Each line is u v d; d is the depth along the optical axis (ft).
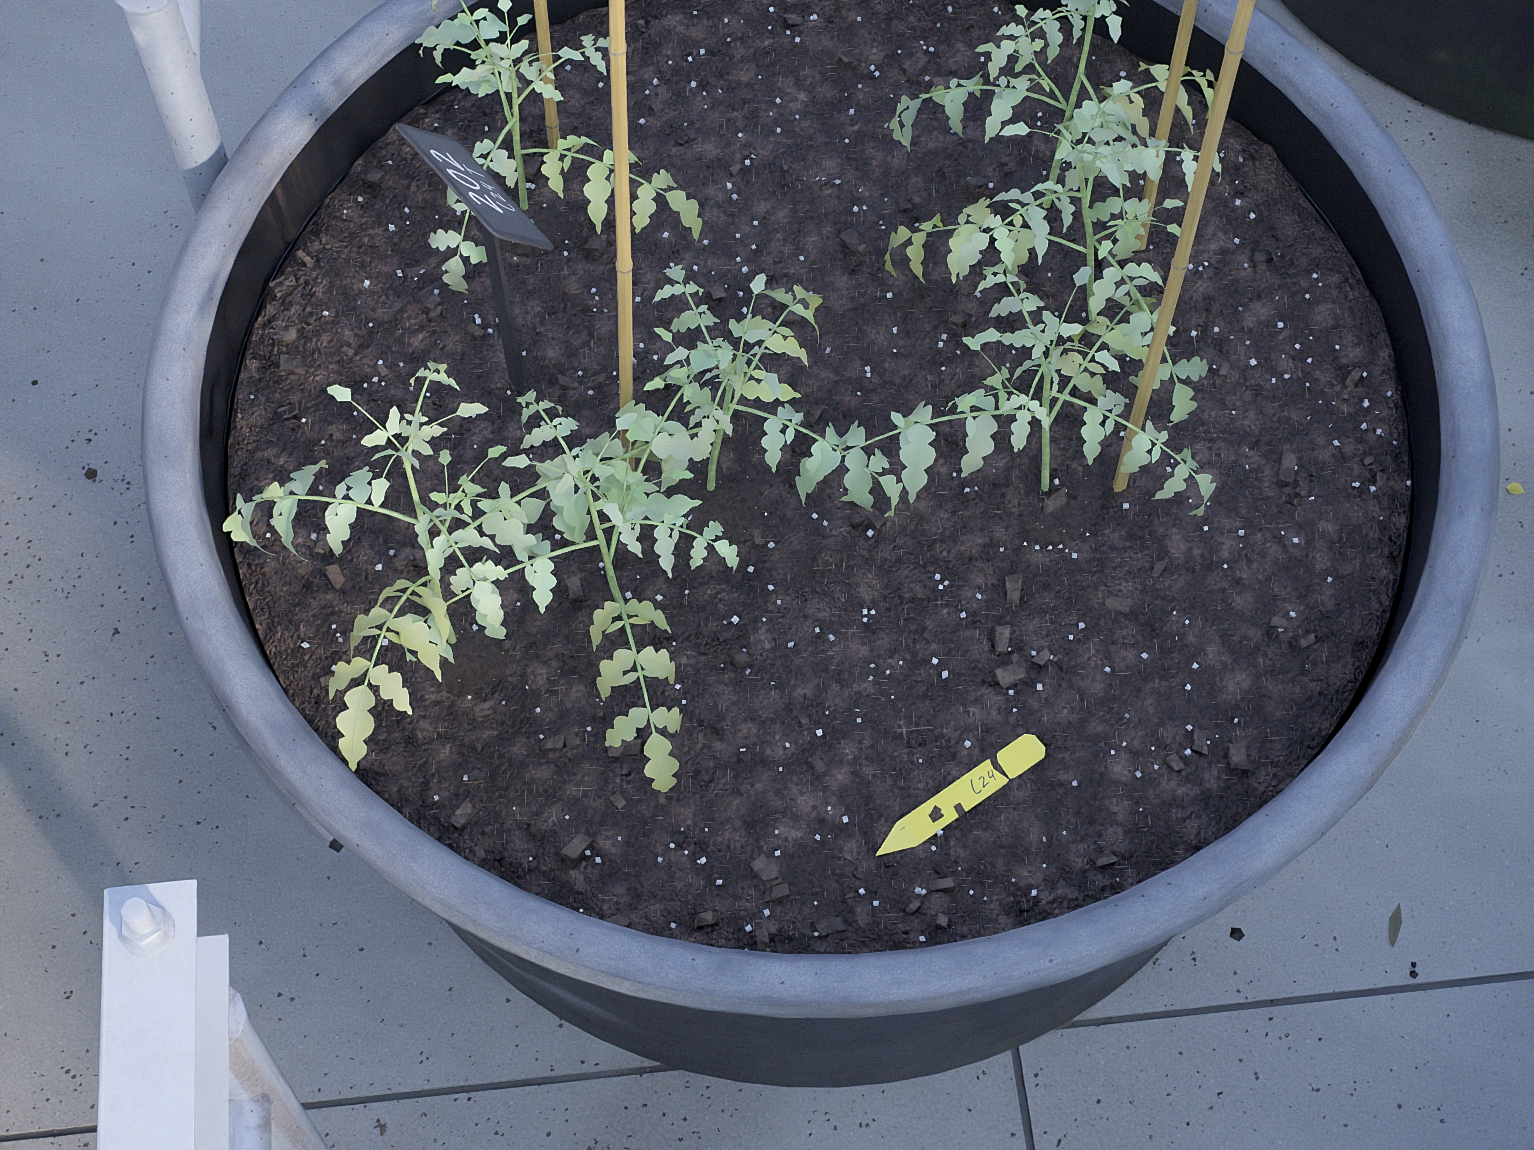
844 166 5.268
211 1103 3.485
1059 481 4.885
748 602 4.768
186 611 4.530
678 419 4.978
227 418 5.012
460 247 4.920
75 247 6.464
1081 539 4.841
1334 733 4.797
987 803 4.551
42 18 6.852
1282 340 5.051
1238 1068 5.357
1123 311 4.804
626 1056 5.379
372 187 5.287
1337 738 4.401
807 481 4.632
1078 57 5.430
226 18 6.847
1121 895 4.256
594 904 4.463
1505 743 5.733
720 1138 5.289
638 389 4.996
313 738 4.410
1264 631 4.734
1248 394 4.996
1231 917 5.527
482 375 5.025
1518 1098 5.320
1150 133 5.310
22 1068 5.375
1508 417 6.174
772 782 4.563
